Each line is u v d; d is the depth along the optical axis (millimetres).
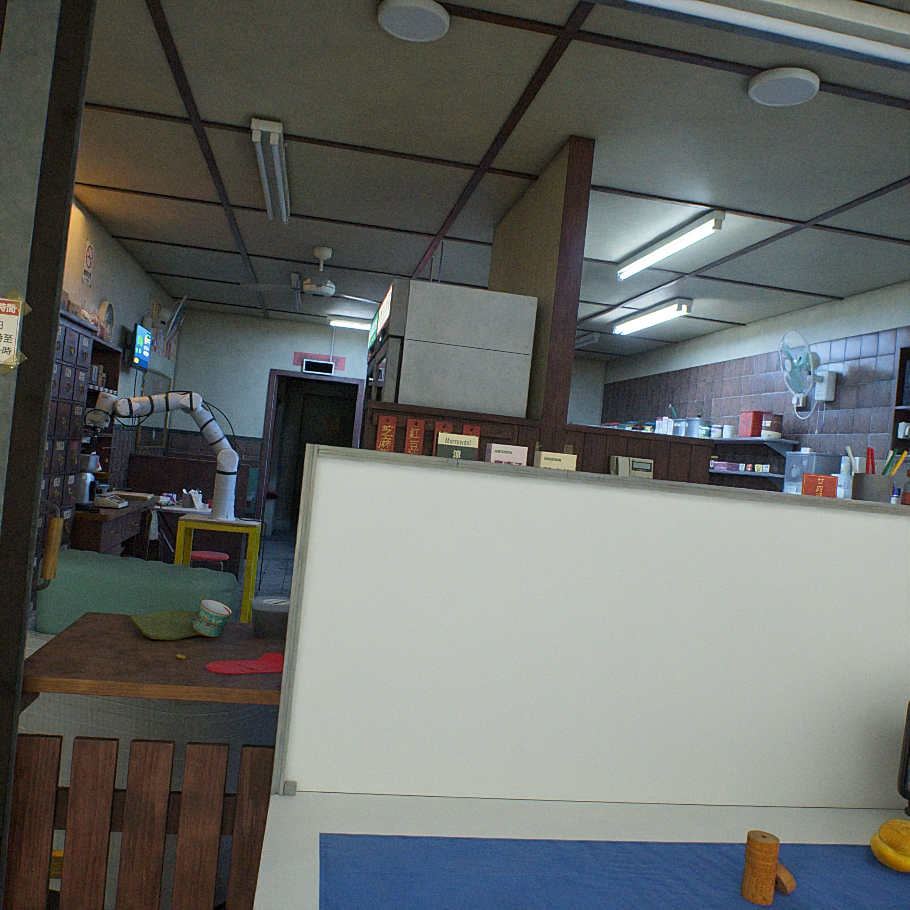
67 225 1289
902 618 1492
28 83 1247
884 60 1807
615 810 1374
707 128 2914
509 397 3168
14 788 1337
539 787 1386
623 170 3415
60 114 1256
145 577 2057
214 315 8668
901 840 1225
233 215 4748
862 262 4367
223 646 1631
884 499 1626
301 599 1300
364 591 1336
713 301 5719
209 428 4873
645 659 1414
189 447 8641
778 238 4077
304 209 4491
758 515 1444
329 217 4601
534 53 2510
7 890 1337
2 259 1245
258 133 3229
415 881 1077
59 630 2108
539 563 1382
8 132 1243
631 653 1409
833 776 1474
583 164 3114
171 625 1691
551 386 3103
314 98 3010
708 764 1435
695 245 4398
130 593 2057
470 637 1364
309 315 8227
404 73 2736
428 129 3196
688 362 7339
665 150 3155
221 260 6056
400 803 1317
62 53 1255
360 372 8945
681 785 1427
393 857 1136
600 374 9423
